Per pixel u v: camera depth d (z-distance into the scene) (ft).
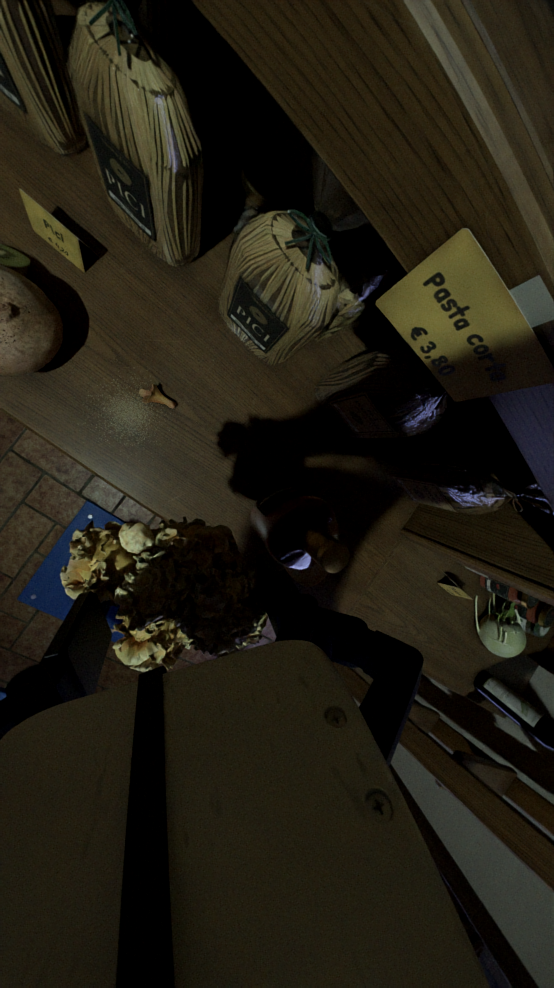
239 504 1.317
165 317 1.099
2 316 0.709
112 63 0.487
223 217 1.113
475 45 0.184
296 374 1.324
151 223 0.851
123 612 0.395
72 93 0.742
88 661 0.348
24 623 3.521
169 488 1.200
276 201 0.929
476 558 1.217
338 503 1.503
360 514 1.563
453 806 2.563
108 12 0.457
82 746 0.189
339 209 1.103
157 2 0.596
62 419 1.026
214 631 0.400
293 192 1.157
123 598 0.379
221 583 0.427
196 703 0.220
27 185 0.872
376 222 0.332
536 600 1.762
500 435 1.524
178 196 0.741
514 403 0.427
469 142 0.218
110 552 0.436
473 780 1.584
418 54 0.189
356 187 0.310
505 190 0.230
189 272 1.103
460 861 2.259
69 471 3.495
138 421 1.121
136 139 0.597
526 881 1.911
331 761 0.174
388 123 0.240
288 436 1.353
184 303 1.115
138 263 1.036
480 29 0.186
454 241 0.288
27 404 0.978
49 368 0.987
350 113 0.250
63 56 0.660
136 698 0.229
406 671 0.284
